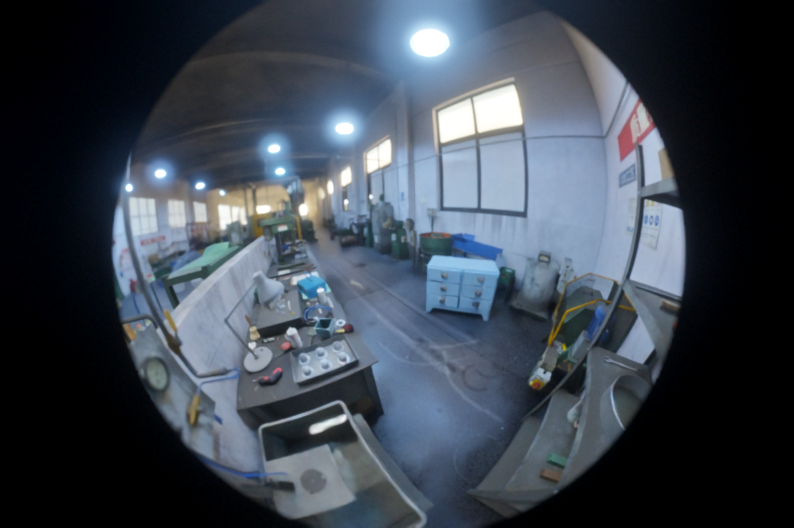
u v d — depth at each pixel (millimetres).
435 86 2653
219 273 598
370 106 4849
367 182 6632
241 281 852
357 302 2475
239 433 183
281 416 441
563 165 1411
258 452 184
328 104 4529
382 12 987
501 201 2595
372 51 2222
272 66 1742
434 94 2751
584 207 1315
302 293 1205
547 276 1539
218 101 1766
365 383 712
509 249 2516
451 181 3376
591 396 167
